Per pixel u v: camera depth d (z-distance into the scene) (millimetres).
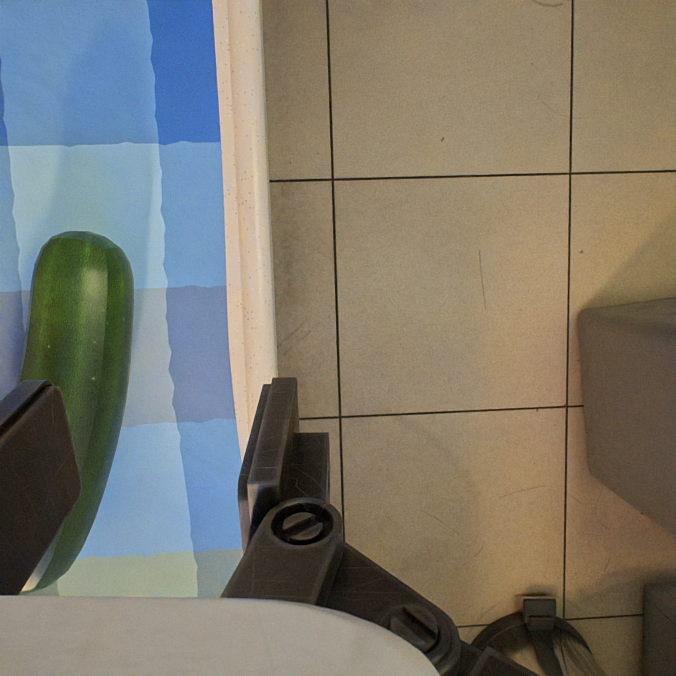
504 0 1117
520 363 1200
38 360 236
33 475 121
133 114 267
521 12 1121
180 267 276
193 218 273
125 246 273
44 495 125
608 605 1273
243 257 276
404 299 1172
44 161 267
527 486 1232
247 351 281
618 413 1068
